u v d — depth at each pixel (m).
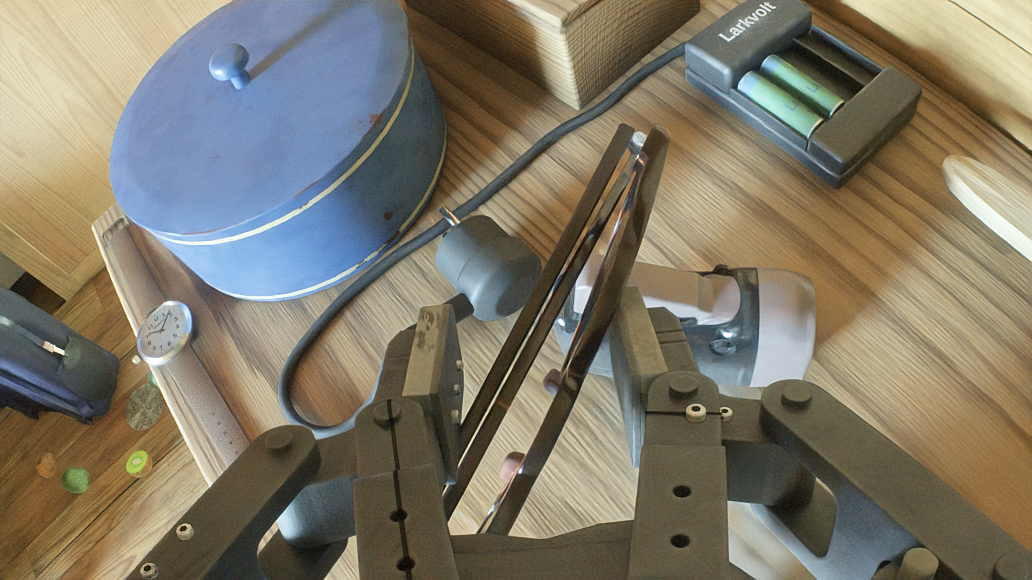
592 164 0.392
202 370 0.377
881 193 0.350
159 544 0.097
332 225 0.350
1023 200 0.295
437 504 0.096
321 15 0.374
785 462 0.116
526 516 0.314
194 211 0.327
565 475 0.319
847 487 0.099
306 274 0.370
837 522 0.103
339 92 0.341
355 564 0.318
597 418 0.328
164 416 1.342
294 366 0.367
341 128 0.330
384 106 0.333
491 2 0.386
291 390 0.365
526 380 0.343
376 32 0.357
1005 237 0.300
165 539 0.098
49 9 1.070
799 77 0.360
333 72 0.349
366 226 0.366
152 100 0.376
